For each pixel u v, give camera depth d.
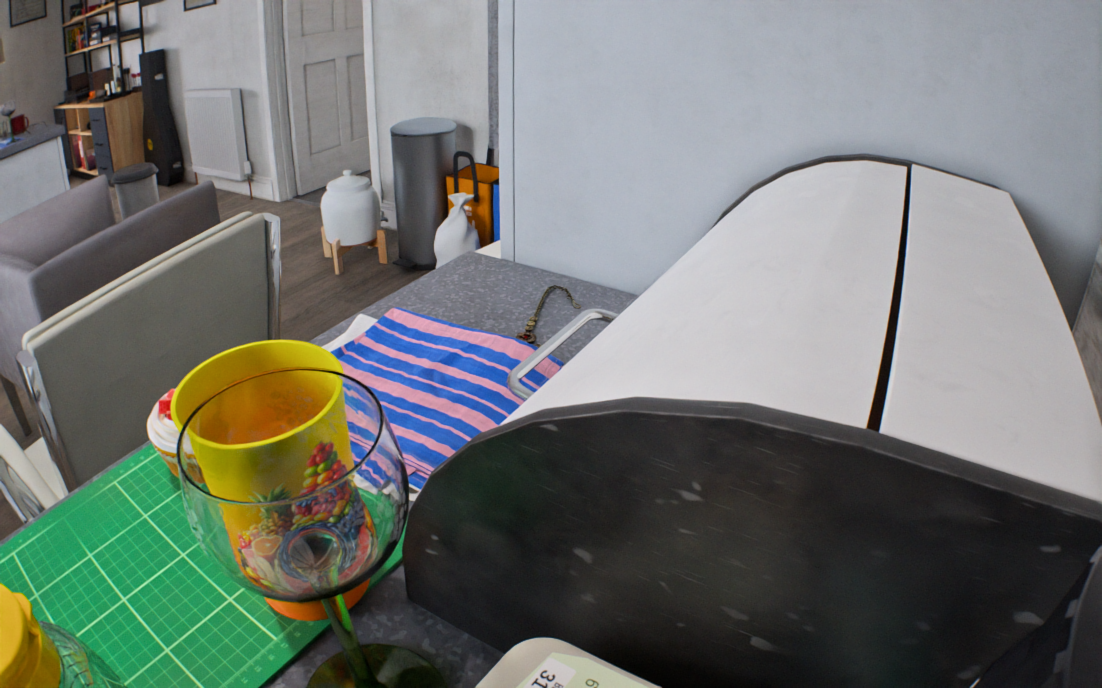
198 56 3.656
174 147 4.092
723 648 0.203
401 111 2.934
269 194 3.746
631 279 0.625
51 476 0.926
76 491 0.358
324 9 3.468
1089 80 0.317
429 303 0.606
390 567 0.332
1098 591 0.068
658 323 0.258
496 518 0.237
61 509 0.336
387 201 3.223
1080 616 0.065
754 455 0.164
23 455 0.720
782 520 0.168
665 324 0.253
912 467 0.140
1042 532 0.123
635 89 0.538
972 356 0.183
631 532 0.202
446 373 0.480
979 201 0.349
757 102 0.486
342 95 3.829
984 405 0.159
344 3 3.566
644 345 0.240
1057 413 0.153
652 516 0.194
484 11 2.471
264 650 0.274
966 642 0.147
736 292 0.254
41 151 1.938
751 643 0.195
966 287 0.230
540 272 0.667
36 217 1.585
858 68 0.427
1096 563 0.074
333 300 2.587
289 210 3.585
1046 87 0.343
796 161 0.490
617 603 0.222
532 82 0.588
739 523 0.177
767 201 0.403
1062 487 0.125
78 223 1.721
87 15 3.913
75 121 4.546
